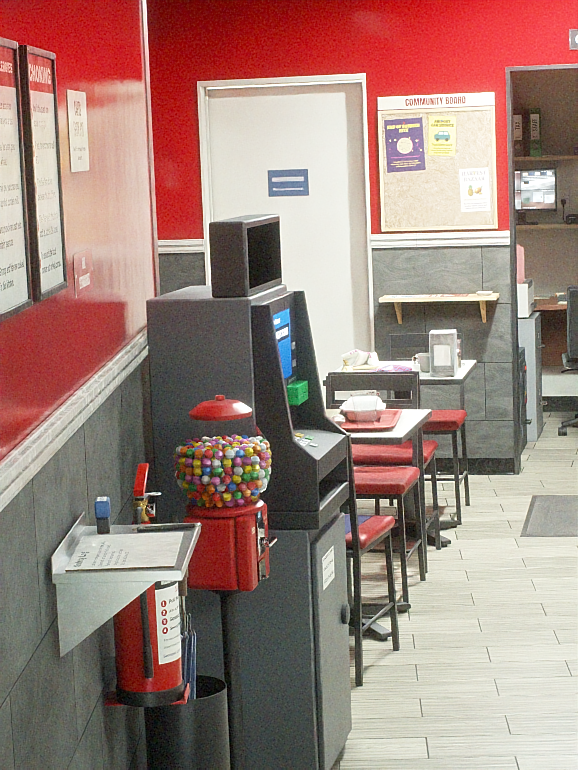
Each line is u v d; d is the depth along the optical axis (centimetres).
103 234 408.6
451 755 502.4
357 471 685.0
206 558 435.1
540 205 1084.7
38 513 314.0
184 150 930.1
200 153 927.1
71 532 340.0
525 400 982.0
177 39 922.4
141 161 488.2
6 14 299.3
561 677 570.4
